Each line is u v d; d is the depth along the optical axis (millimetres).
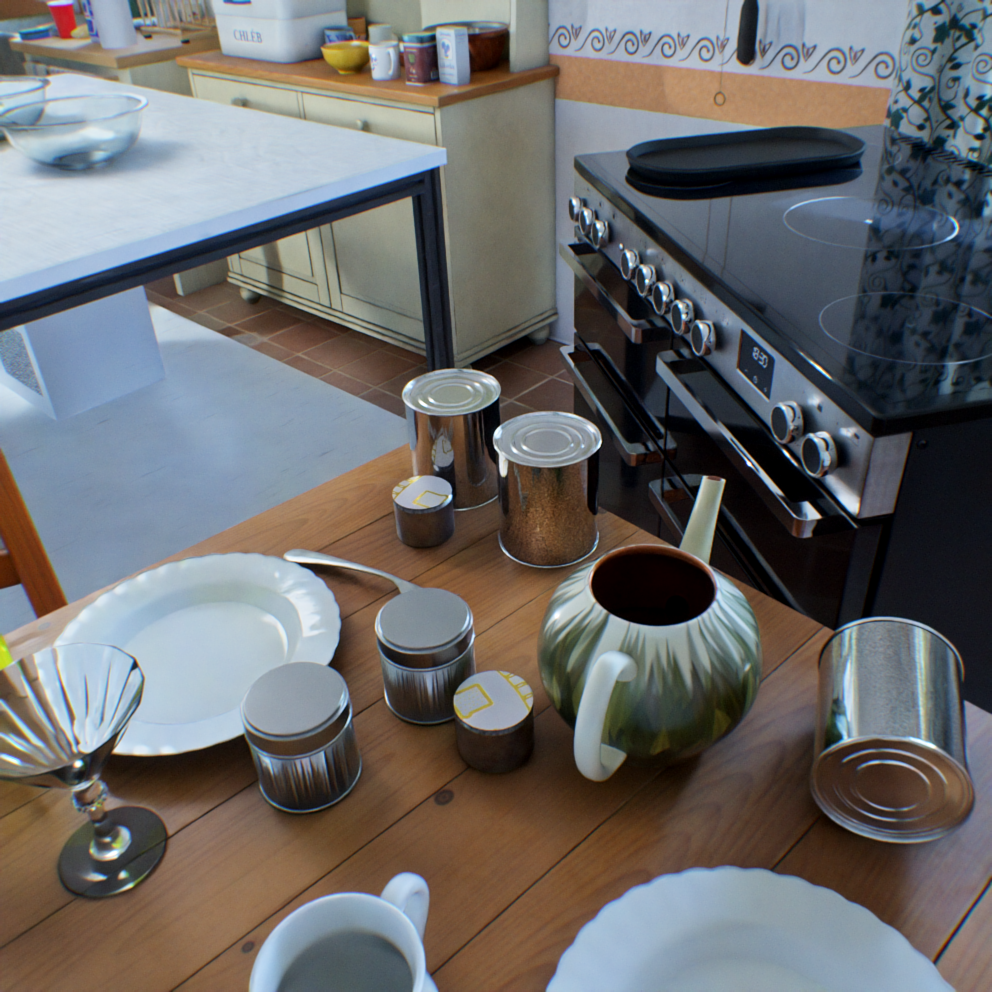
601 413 1608
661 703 630
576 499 875
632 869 636
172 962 595
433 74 2509
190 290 3651
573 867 639
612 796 687
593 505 900
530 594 880
